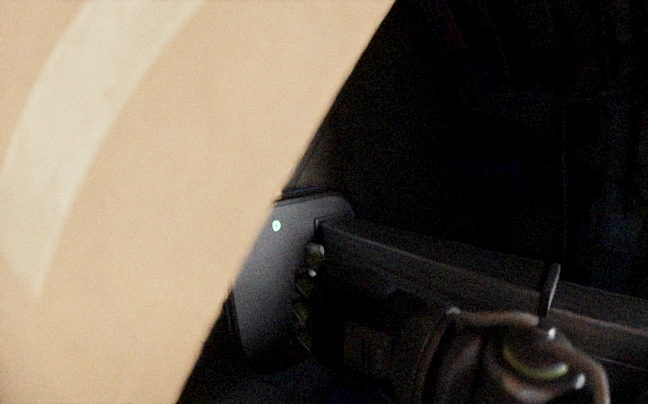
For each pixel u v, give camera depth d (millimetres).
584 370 54
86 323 50
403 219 1268
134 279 61
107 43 51
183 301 69
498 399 84
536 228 1642
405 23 1221
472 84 1273
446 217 1498
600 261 1505
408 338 147
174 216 67
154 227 64
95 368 51
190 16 65
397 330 164
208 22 68
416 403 132
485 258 356
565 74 784
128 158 58
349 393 1066
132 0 53
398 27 1192
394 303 171
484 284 306
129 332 59
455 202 1553
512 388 78
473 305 322
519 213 1833
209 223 73
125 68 55
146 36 58
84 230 51
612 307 156
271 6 79
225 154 75
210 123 72
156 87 62
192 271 71
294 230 676
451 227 1542
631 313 125
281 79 83
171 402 66
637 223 920
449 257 387
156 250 65
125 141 58
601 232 1349
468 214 1673
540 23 951
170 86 64
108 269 56
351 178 1074
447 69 1453
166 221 66
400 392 139
